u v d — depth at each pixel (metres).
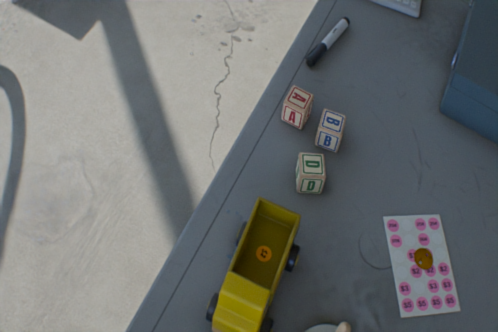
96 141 1.872
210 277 0.856
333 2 1.191
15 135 1.850
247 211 0.919
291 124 1.012
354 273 0.882
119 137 1.889
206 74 2.063
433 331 0.844
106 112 1.935
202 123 1.952
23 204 1.724
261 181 0.950
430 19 1.202
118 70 2.034
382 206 0.949
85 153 1.844
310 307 0.847
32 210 1.718
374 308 0.856
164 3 2.229
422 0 1.231
